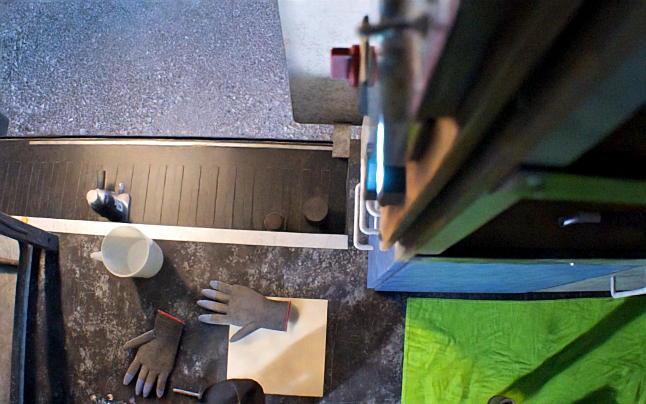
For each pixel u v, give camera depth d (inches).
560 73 7.00
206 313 46.89
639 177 10.11
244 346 46.11
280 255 47.96
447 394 44.66
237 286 46.82
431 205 17.23
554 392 44.21
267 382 45.33
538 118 7.97
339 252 47.91
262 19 78.04
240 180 55.79
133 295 47.36
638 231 24.14
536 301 46.32
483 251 23.05
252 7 78.63
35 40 79.24
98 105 75.51
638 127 11.85
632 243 24.01
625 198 11.77
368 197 20.97
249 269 47.73
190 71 76.39
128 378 44.99
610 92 6.71
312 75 47.29
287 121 74.01
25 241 43.13
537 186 11.33
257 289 47.30
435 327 46.11
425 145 13.94
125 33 78.34
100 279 47.75
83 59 77.58
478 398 44.45
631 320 45.44
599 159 10.22
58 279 47.80
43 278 47.84
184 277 47.67
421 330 46.08
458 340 45.77
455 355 45.46
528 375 44.73
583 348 45.06
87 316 46.94
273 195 55.34
